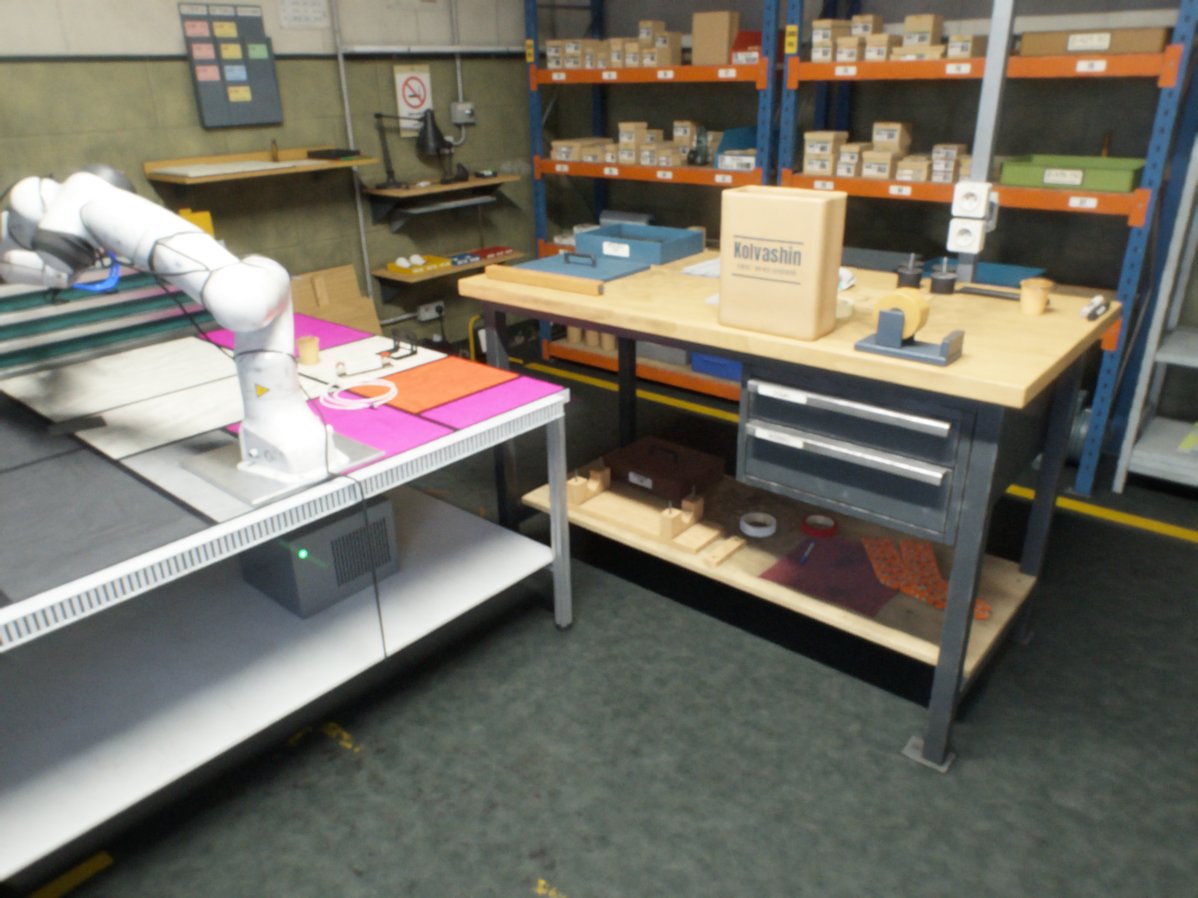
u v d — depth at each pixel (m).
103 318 2.547
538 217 4.341
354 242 3.955
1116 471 3.064
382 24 3.797
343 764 1.954
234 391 2.167
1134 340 3.100
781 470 1.927
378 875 1.681
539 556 2.324
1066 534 2.825
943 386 1.581
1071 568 2.636
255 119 3.433
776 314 1.784
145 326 2.642
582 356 4.451
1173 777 1.863
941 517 1.715
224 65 3.310
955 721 2.037
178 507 1.586
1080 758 1.920
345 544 2.113
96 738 1.718
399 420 1.960
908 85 3.509
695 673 2.219
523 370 4.502
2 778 1.625
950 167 3.063
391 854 1.725
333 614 2.095
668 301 2.093
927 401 1.657
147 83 3.142
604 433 3.697
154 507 1.588
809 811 1.801
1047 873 1.651
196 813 1.833
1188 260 3.033
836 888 1.631
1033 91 3.232
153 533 1.497
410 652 2.327
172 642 2.006
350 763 1.956
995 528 2.872
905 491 1.748
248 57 3.351
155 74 3.155
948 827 1.755
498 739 2.016
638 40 4.033
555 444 2.166
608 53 3.860
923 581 2.191
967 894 1.613
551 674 2.229
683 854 1.710
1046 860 1.678
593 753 1.968
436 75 4.072
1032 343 1.718
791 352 1.763
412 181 4.114
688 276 2.338
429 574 2.253
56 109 2.947
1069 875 1.646
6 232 1.684
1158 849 1.695
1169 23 2.913
